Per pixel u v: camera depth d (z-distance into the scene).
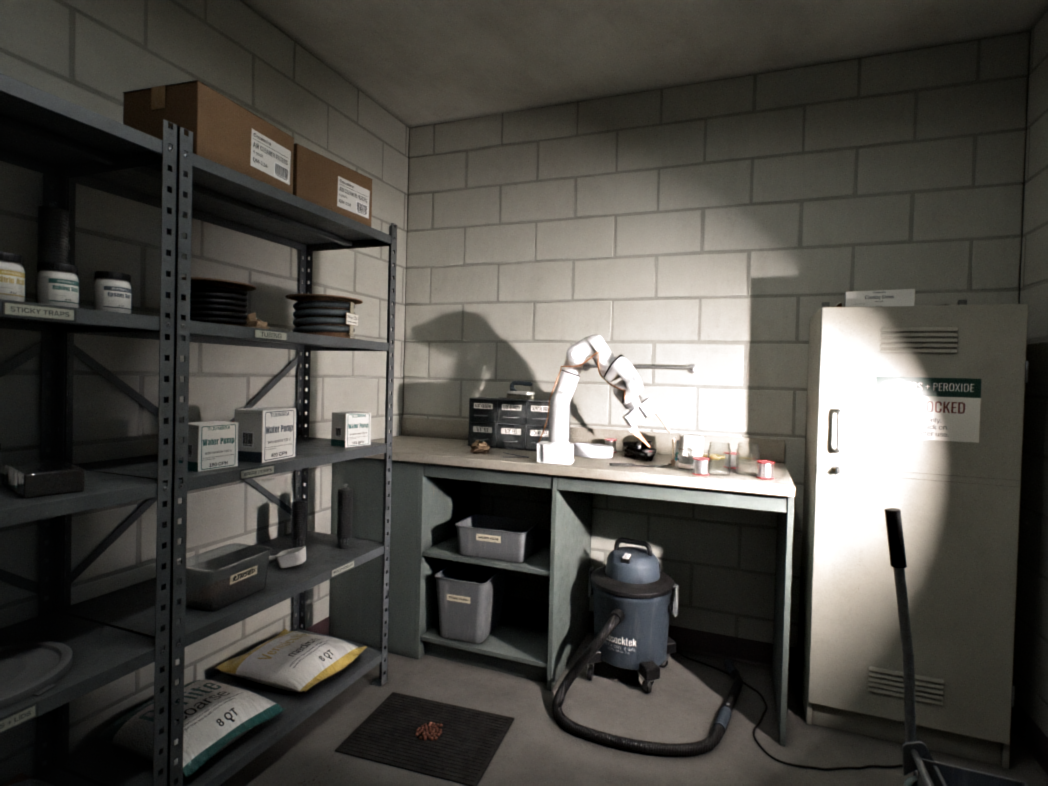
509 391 2.730
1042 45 2.019
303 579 1.825
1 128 1.282
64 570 1.536
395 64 2.457
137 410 1.756
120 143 1.351
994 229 2.158
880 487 1.936
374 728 1.945
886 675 1.933
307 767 1.752
